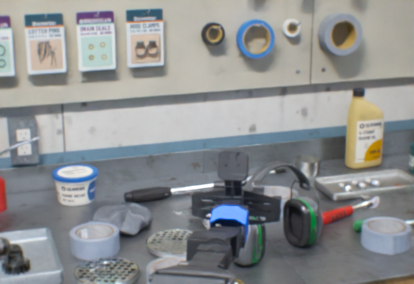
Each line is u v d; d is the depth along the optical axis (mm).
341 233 1952
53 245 1830
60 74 2152
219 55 2270
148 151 2310
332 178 2276
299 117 2427
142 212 1991
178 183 2289
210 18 2232
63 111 2207
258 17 2273
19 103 2141
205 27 2207
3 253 1811
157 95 2248
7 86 2120
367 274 1743
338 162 2460
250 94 2359
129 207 1985
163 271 1032
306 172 2324
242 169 1320
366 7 2363
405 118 2538
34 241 1904
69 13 2115
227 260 1152
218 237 1193
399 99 2512
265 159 2419
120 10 2152
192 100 2311
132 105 2262
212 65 2272
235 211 1303
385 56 2426
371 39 2397
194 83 2271
